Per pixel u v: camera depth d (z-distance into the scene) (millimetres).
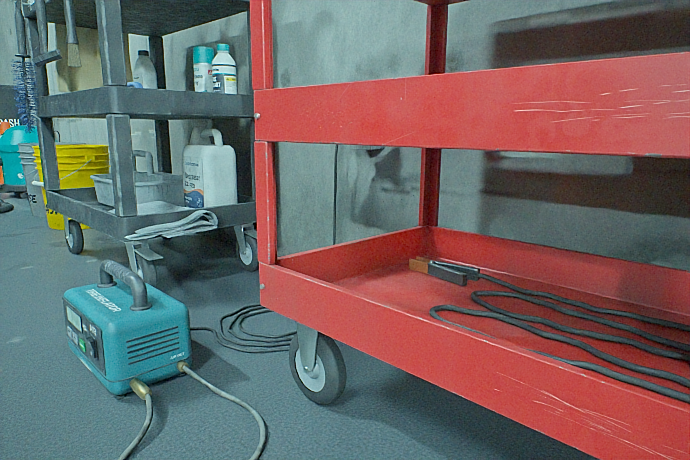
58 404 795
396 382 872
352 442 704
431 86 495
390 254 997
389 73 1207
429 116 502
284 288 733
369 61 1248
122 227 1207
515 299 810
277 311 755
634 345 632
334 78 1348
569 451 688
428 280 909
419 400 814
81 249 1708
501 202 1039
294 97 653
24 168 2402
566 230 948
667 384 542
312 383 797
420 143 515
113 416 763
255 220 1477
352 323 633
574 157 918
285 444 699
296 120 657
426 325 544
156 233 1223
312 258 843
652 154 364
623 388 403
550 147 417
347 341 645
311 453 680
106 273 950
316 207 1482
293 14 1433
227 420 755
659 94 355
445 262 944
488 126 456
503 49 988
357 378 885
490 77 447
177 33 1952
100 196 1687
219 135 1408
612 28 842
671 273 751
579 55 886
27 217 2426
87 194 1797
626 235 872
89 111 1249
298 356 813
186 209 1381
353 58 1287
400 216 1247
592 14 862
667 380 551
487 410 787
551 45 919
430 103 498
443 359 533
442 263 943
